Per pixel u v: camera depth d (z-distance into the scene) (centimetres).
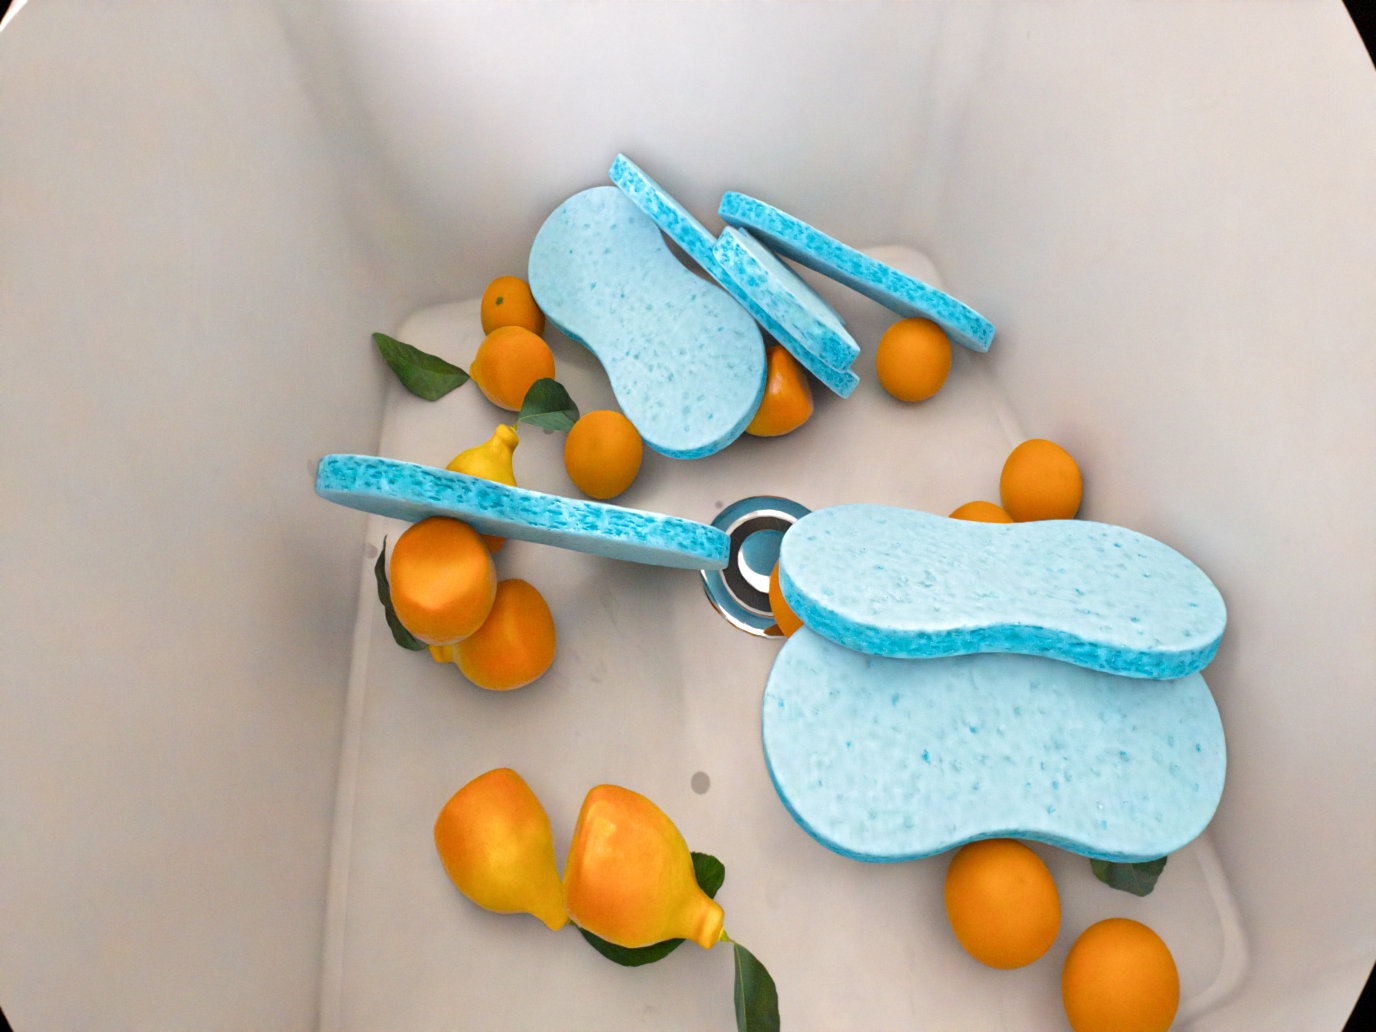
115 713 20.9
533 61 45.2
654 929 26.3
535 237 53.6
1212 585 31.3
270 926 27.4
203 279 29.1
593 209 50.4
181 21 28.3
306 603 35.1
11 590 17.3
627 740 37.0
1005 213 46.7
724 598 41.3
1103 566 32.8
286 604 33.1
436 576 30.6
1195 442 32.4
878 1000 30.1
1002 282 47.9
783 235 46.6
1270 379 27.7
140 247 24.9
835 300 55.9
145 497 23.9
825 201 55.3
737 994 26.5
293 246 38.4
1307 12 22.5
